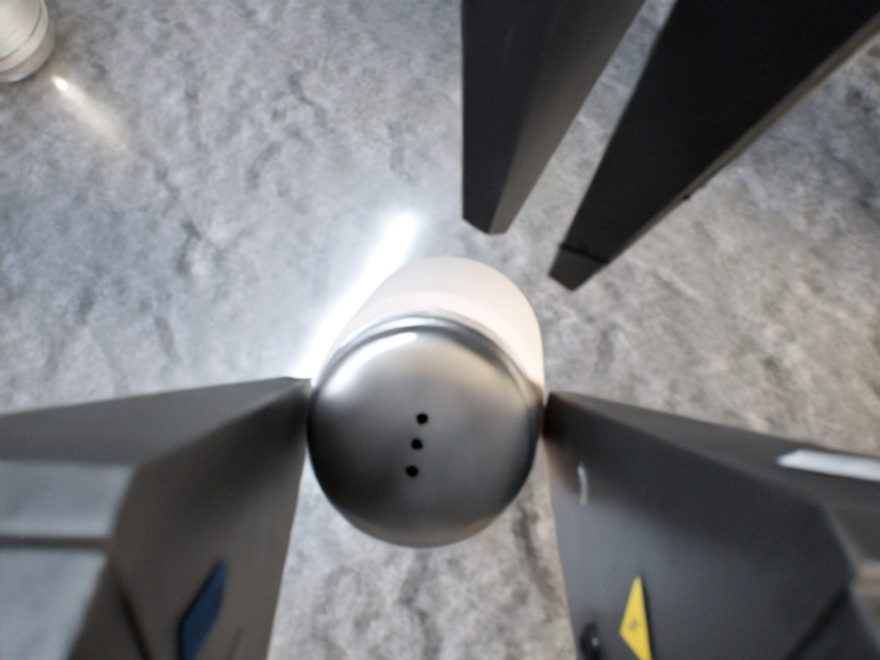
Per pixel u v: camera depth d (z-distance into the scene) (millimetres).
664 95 77
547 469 133
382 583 300
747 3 66
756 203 338
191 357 334
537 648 289
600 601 95
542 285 333
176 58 383
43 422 61
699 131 77
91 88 381
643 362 320
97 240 355
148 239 353
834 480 56
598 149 351
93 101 378
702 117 76
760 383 314
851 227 331
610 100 359
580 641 98
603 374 319
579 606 105
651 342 322
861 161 341
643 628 78
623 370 319
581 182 347
